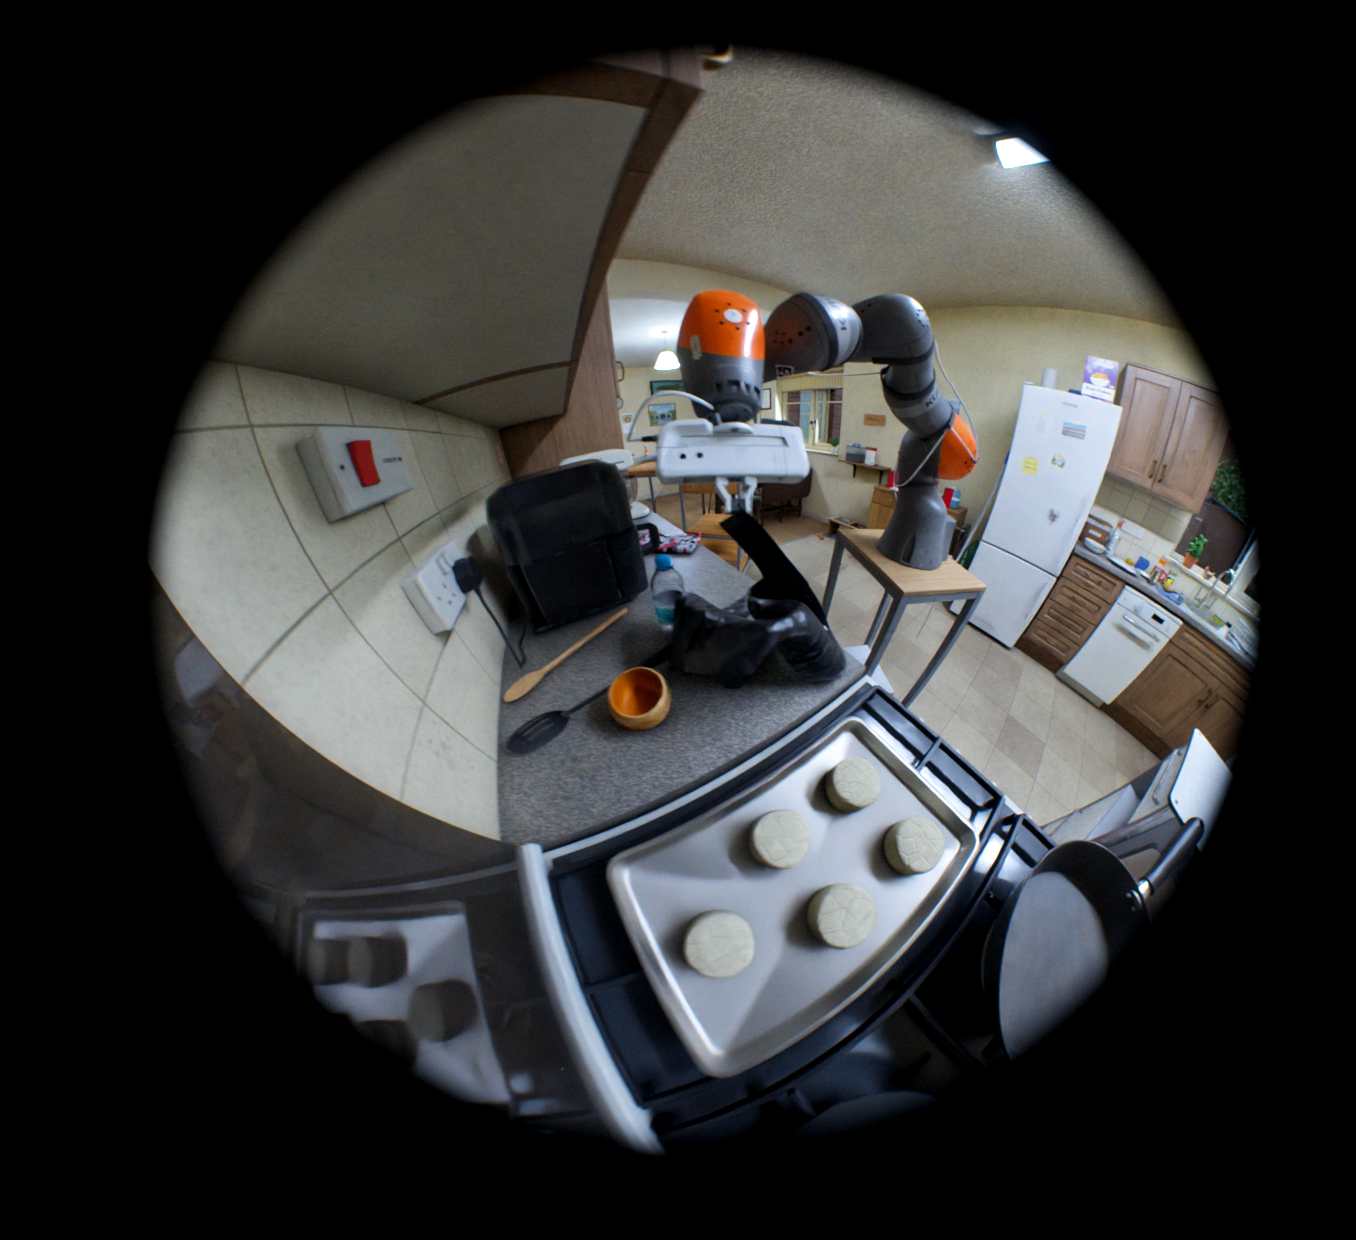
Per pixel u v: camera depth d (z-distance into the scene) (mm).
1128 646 509
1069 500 724
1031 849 123
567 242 86
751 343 254
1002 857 123
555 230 72
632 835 244
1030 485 917
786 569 389
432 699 216
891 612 663
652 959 115
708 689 394
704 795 284
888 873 155
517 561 420
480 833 183
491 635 442
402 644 194
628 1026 73
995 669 1224
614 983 97
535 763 296
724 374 260
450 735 222
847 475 2807
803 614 293
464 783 205
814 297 250
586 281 147
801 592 424
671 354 2429
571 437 1018
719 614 332
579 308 186
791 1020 65
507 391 407
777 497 3181
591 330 794
